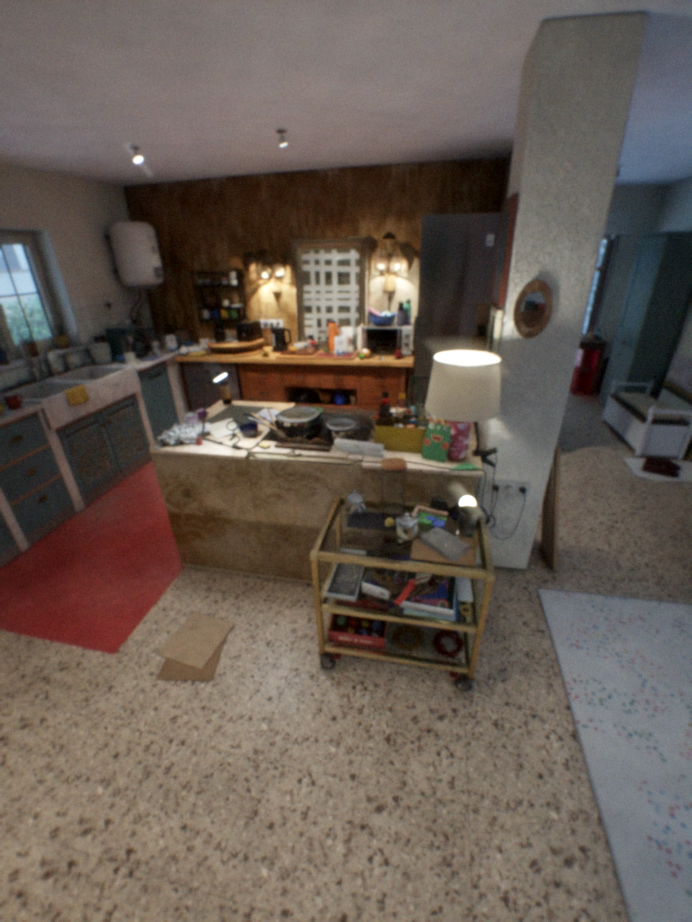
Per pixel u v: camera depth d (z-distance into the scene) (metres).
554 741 1.549
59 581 2.423
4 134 2.281
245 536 2.303
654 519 2.847
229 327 4.470
